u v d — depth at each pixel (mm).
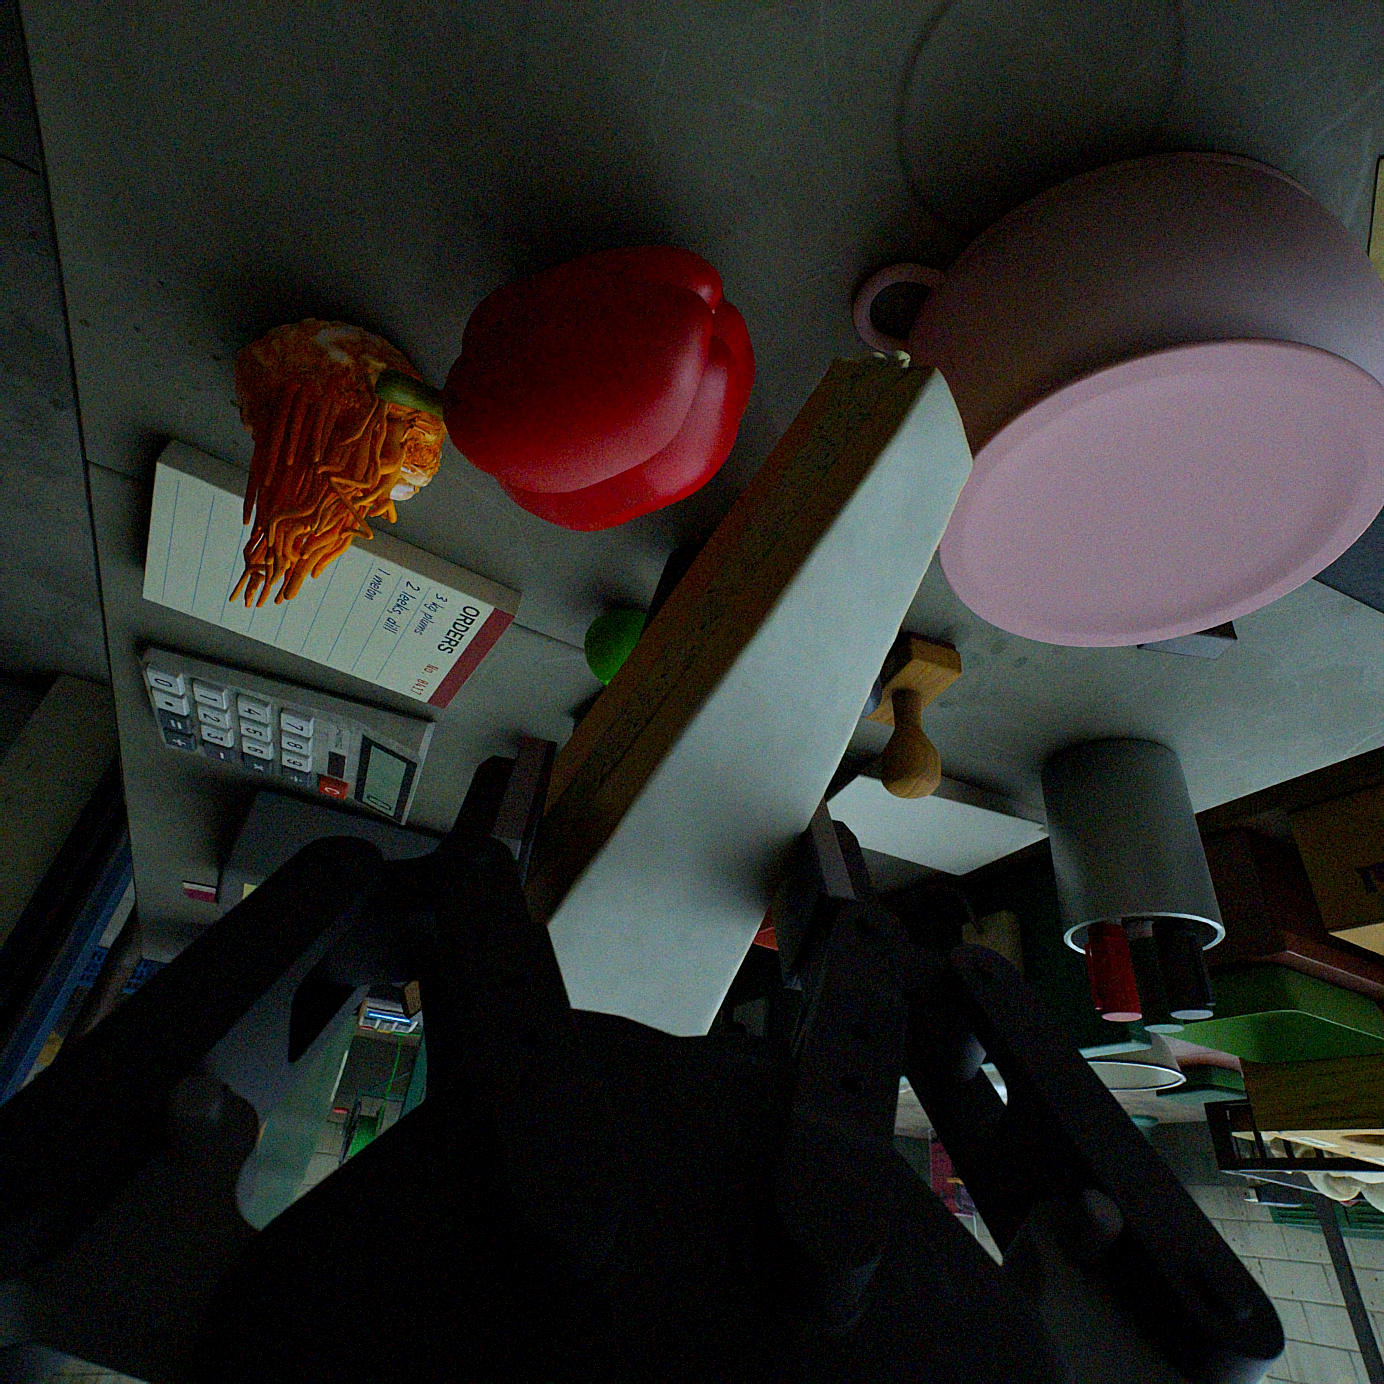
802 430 177
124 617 434
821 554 145
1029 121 211
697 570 181
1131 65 200
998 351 209
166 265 266
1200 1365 91
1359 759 736
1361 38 194
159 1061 87
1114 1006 391
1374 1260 5126
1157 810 416
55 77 226
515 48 209
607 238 246
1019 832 504
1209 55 198
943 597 363
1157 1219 100
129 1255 78
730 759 151
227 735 494
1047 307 201
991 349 211
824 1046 105
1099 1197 101
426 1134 88
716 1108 100
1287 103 204
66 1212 75
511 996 100
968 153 218
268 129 230
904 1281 87
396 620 390
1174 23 193
